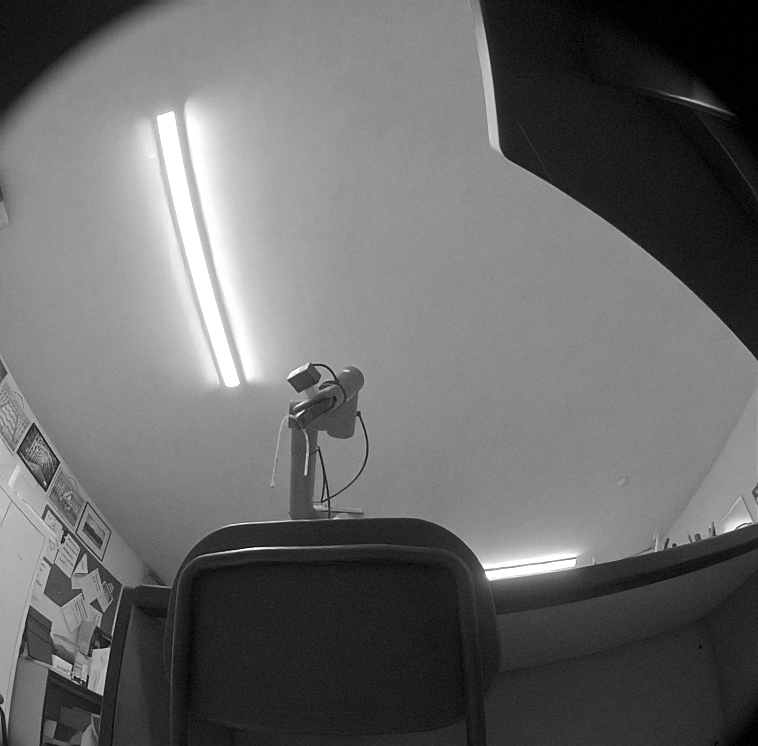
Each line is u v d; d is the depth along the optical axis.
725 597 0.826
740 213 0.195
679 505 3.516
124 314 2.054
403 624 0.471
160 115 1.318
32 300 1.902
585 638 0.814
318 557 0.500
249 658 0.453
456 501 3.240
